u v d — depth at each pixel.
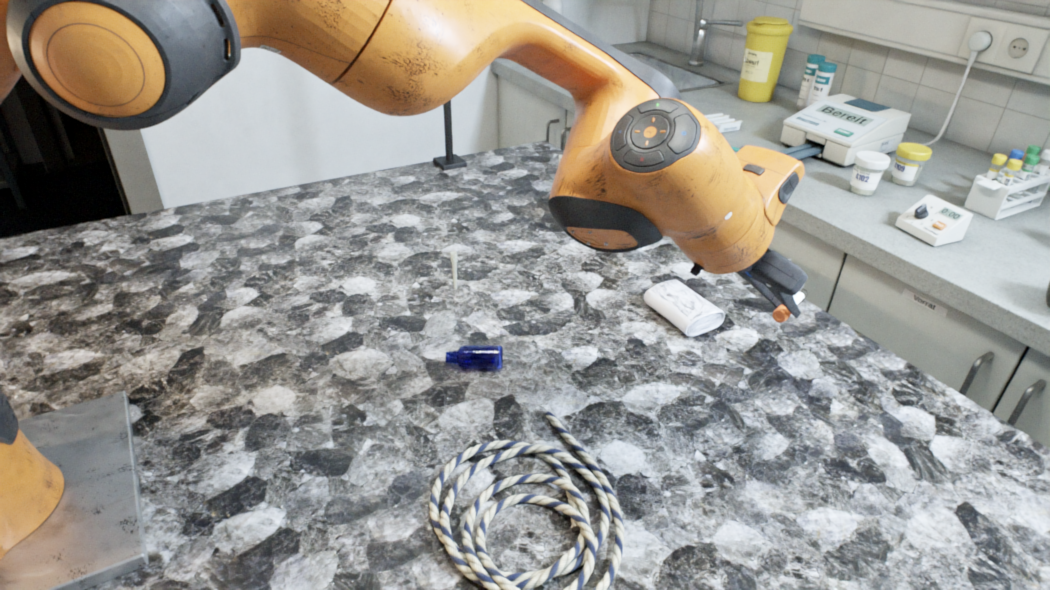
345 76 0.470
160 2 0.378
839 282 1.208
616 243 0.610
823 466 0.796
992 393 1.023
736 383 0.920
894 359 0.975
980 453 0.821
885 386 0.923
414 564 0.671
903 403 0.895
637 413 0.864
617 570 0.665
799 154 1.377
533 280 1.130
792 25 1.818
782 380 0.928
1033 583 0.672
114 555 0.649
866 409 0.883
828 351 0.987
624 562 0.679
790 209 1.232
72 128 3.833
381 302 1.062
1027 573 0.682
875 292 1.150
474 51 0.494
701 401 0.887
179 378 0.896
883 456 0.813
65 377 0.891
